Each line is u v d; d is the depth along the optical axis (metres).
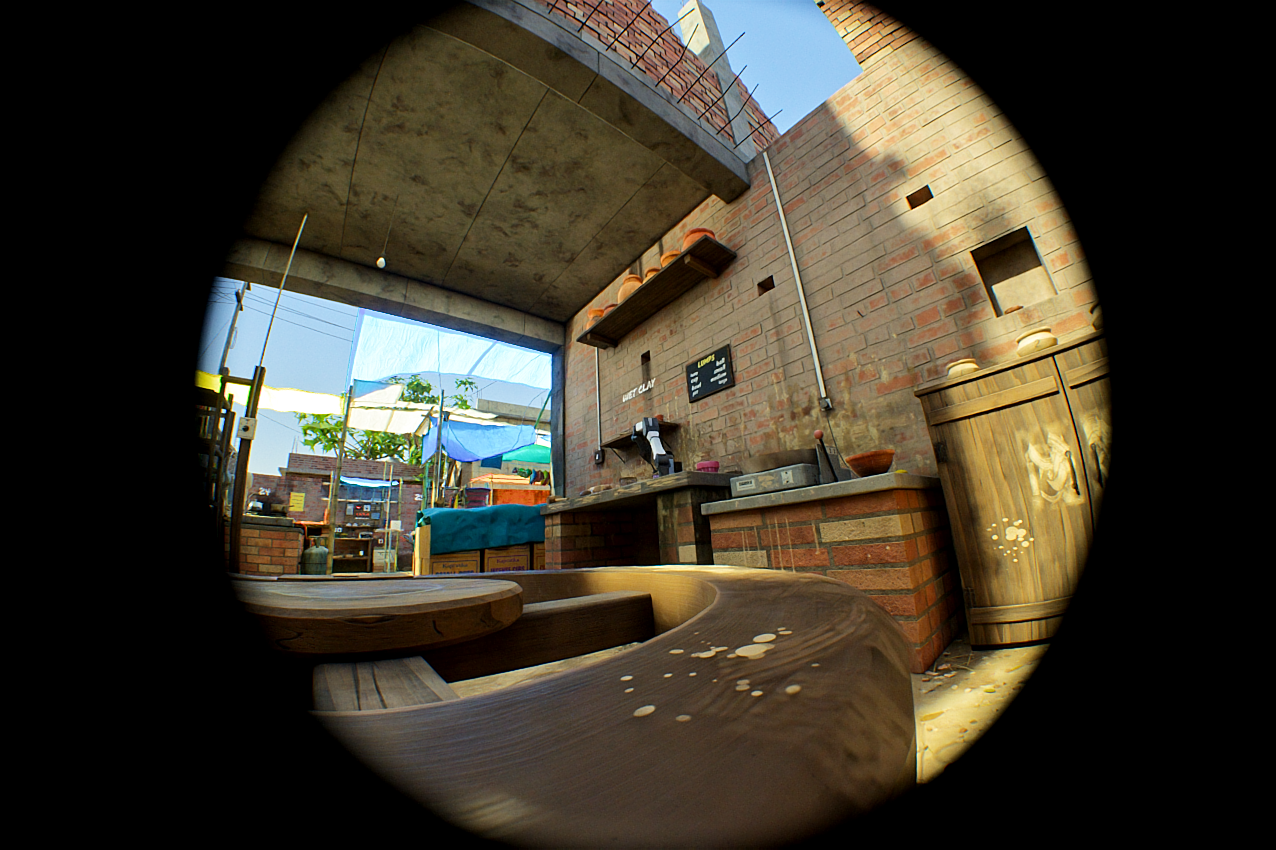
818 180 2.339
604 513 3.055
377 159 2.478
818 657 0.117
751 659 0.124
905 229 1.902
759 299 2.583
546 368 5.497
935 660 1.147
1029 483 1.106
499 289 4.085
